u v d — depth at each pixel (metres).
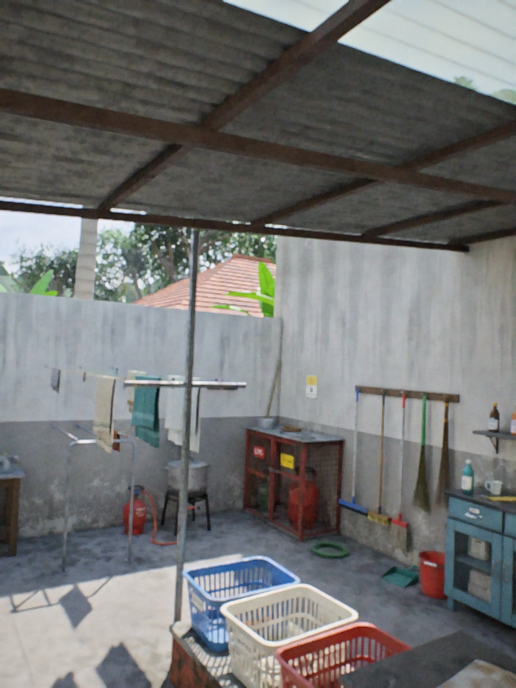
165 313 5.709
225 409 6.101
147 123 1.610
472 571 3.810
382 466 4.996
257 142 1.824
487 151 2.198
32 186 2.457
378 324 5.140
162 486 5.683
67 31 1.234
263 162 2.238
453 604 3.823
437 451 4.475
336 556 4.761
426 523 4.531
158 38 1.275
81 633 3.303
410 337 4.791
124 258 44.780
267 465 6.295
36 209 2.538
